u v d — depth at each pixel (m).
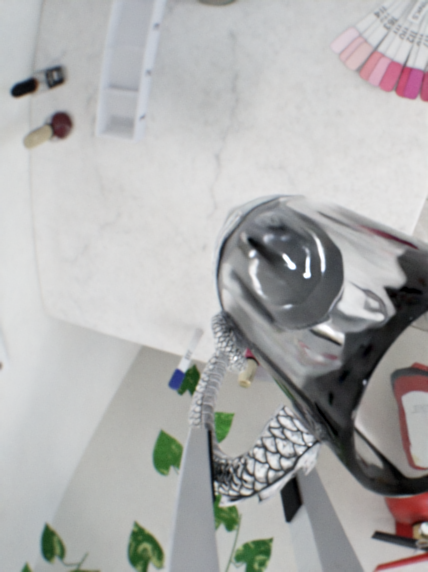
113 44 0.338
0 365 0.428
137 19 0.337
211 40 0.359
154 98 0.390
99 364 0.809
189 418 0.199
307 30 0.359
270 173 0.445
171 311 0.550
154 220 0.473
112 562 0.640
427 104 0.403
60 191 0.443
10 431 0.493
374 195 0.461
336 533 0.155
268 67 0.379
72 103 0.382
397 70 0.373
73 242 0.485
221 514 0.529
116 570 0.632
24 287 0.484
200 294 0.534
